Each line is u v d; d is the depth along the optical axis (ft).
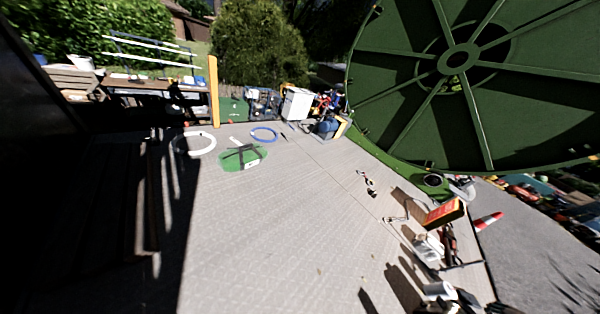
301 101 5.296
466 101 3.692
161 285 1.384
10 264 1.066
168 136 3.188
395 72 4.931
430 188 4.625
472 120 3.674
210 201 2.304
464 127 3.918
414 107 4.743
